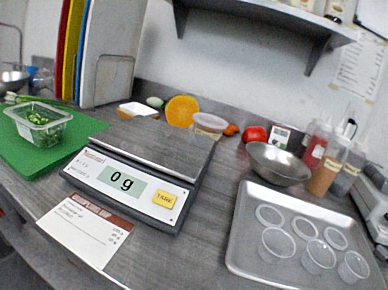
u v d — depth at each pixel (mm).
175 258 240
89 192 283
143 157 331
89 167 311
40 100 498
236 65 765
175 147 396
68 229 227
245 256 264
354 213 431
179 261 237
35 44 1119
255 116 780
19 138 352
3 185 243
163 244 257
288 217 370
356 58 576
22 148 327
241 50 736
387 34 477
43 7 985
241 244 285
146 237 260
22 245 644
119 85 769
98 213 271
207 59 795
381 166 637
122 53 704
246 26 694
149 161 325
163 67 872
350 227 353
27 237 691
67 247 203
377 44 517
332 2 441
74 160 316
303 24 504
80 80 603
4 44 1007
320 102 694
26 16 1066
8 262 700
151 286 195
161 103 810
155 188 303
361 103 626
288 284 201
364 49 549
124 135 388
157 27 812
